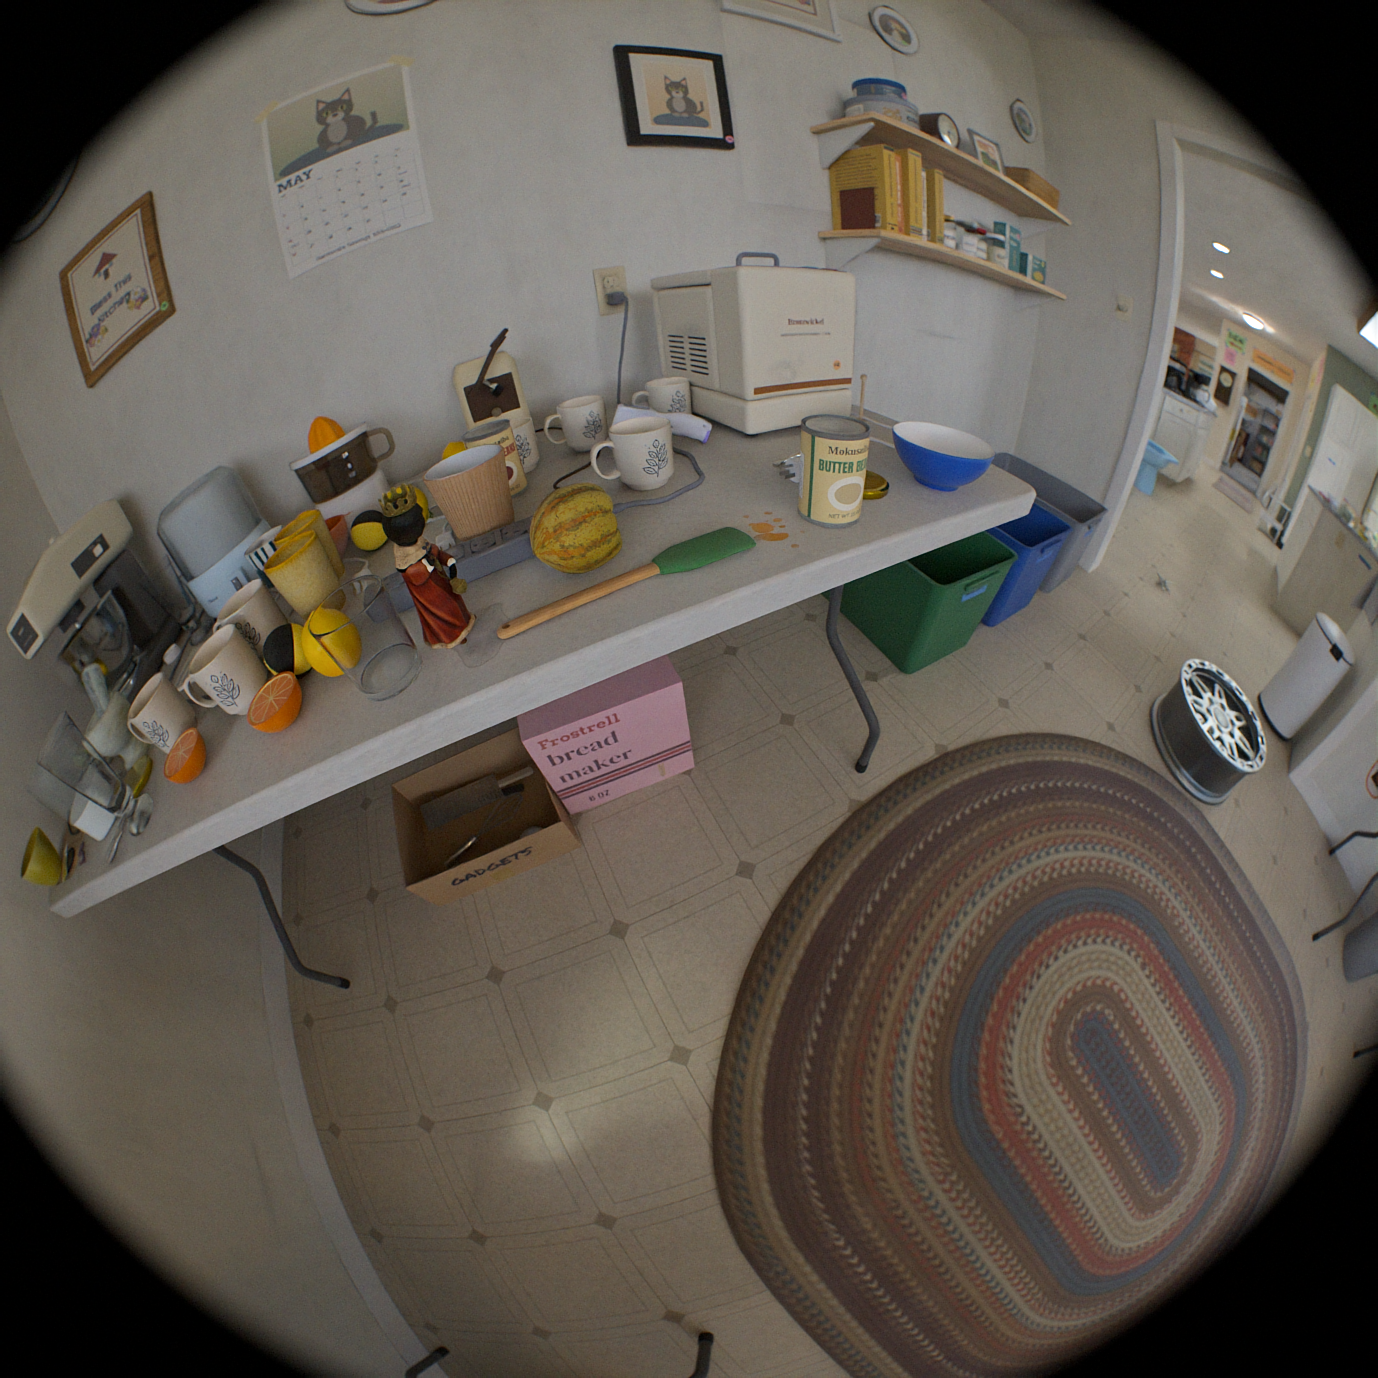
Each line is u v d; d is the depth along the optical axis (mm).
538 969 819
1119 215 469
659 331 729
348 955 816
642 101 392
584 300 730
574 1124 582
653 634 395
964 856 871
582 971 814
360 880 962
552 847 957
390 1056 652
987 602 1140
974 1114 477
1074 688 1134
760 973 779
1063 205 640
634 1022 735
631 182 556
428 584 354
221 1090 319
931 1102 524
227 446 549
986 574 1008
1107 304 805
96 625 327
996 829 897
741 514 507
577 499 388
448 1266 274
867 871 893
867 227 662
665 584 427
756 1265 324
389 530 307
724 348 594
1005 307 1059
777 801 1046
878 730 947
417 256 516
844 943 795
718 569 436
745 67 346
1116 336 860
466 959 832
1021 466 1537
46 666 290
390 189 380
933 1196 367
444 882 859
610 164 510
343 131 222
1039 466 1557
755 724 1203
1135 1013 481
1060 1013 564
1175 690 891
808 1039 671
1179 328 3975
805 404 664
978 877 830
